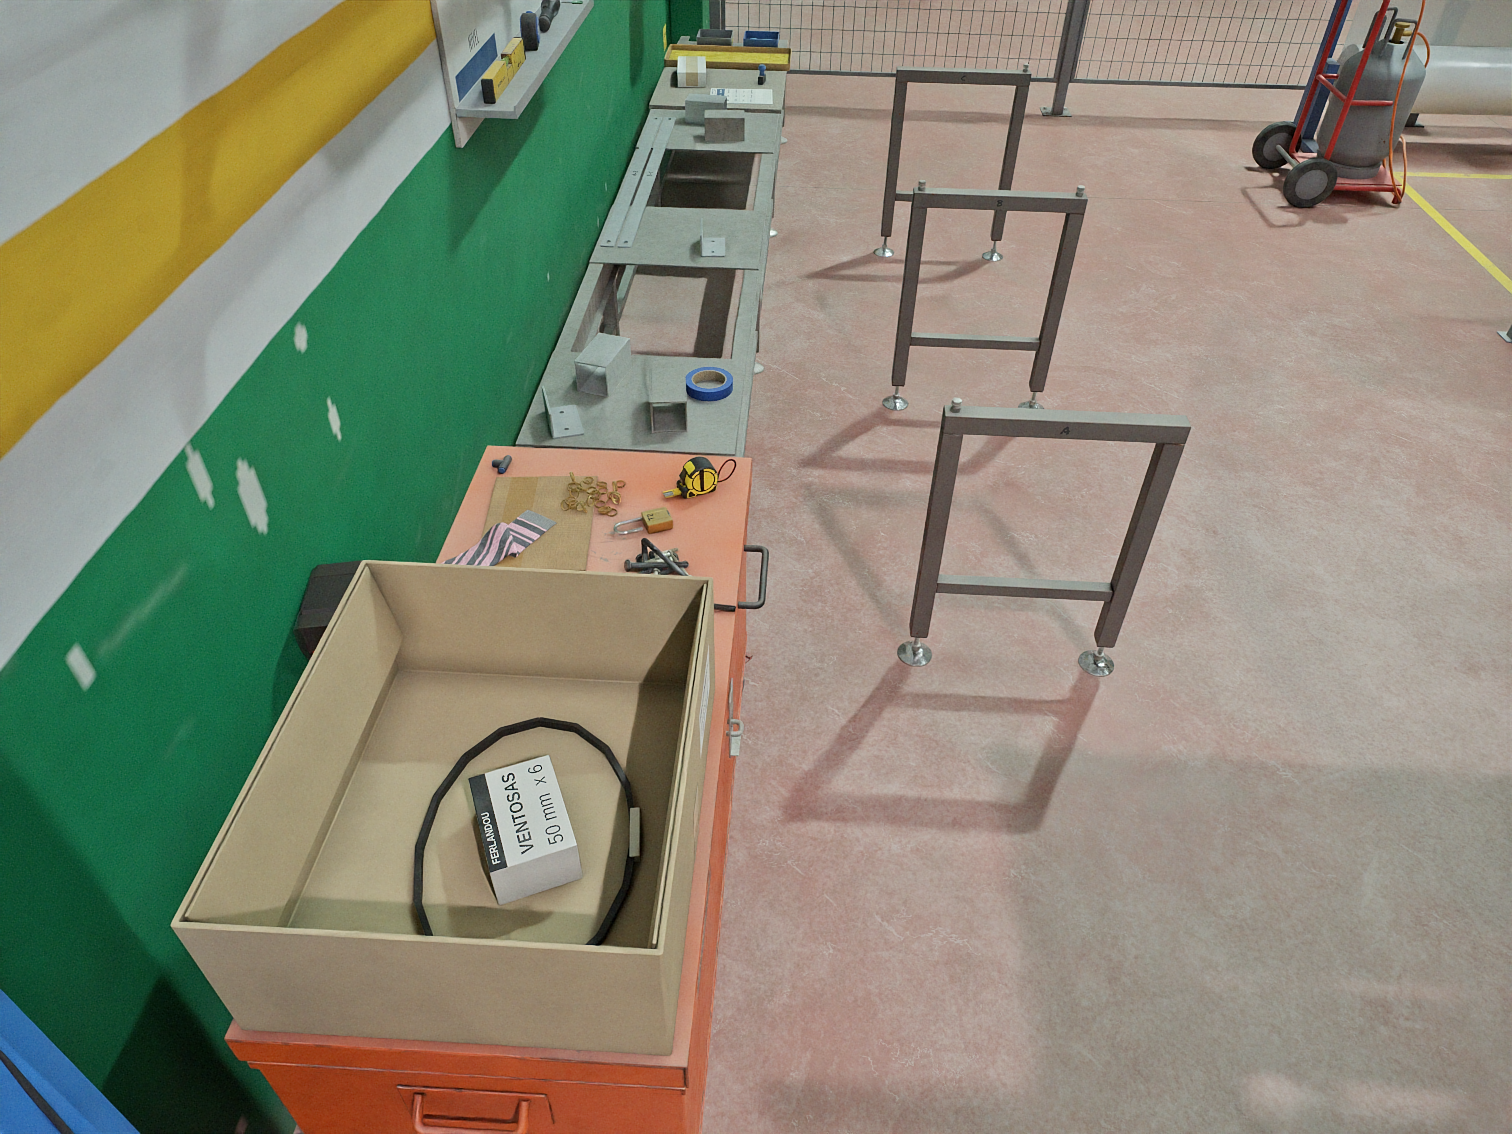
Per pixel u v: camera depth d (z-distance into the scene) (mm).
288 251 1437
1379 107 4125
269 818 1109
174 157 1173
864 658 2355
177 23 1168
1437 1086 1673
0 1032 689
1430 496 2847
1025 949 1833
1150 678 2324
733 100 3961
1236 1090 1661
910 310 2930
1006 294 3706
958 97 5329
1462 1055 1710
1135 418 1923
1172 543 2679
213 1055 1350
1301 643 2415
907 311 2932
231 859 1044
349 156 1612
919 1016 1740
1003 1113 1628
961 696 2274
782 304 3623
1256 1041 1720
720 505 1797
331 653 1249
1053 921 1874
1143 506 2032
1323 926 1877
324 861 1252
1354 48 4588
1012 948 1834
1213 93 5432
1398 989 1792
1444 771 2144
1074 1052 1700
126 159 1092
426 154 1931
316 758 1203
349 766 1335
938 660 2354
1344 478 2903
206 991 1325
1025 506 2785
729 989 1769
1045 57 5873
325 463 1579
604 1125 1221
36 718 1001
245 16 1304
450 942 960
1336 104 4235
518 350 2617
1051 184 4478
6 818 969
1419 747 2190
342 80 1577
